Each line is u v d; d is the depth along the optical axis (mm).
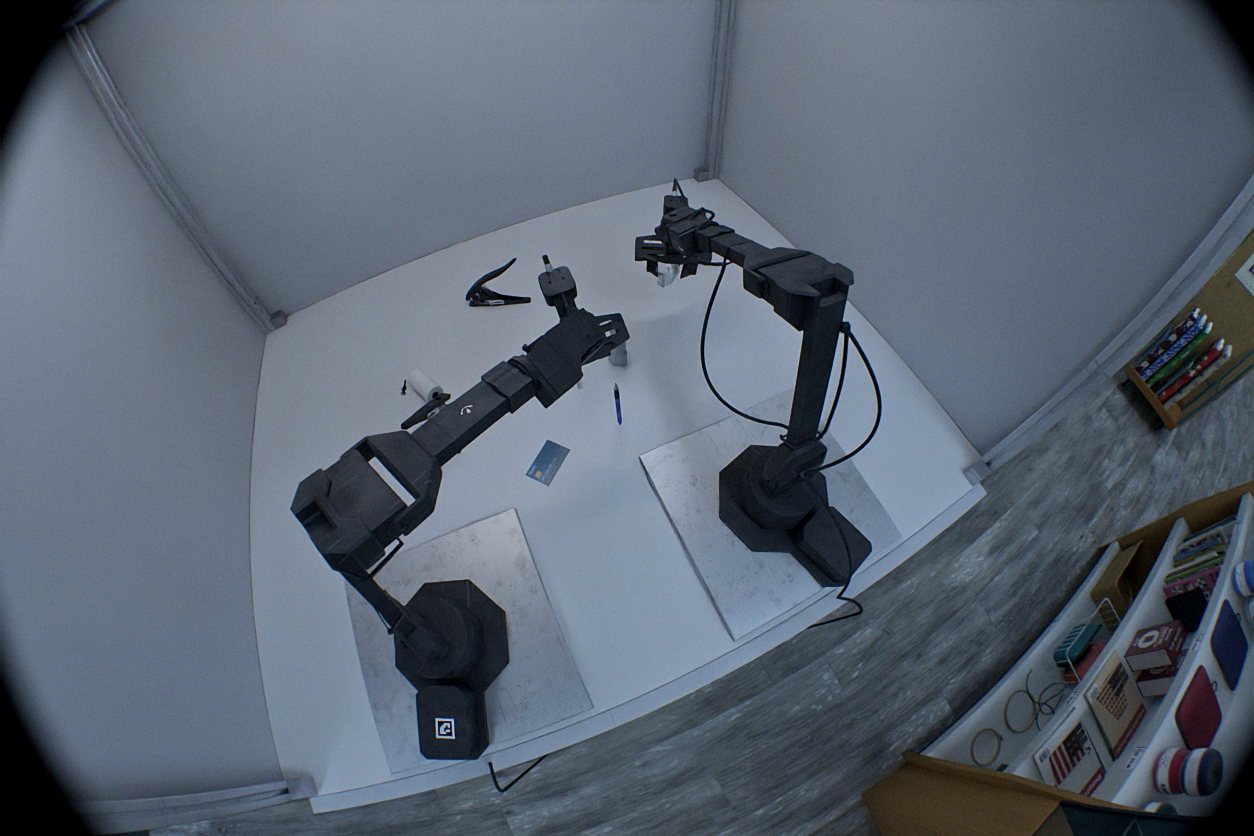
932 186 690
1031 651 1133
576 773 1133
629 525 761
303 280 1029
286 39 563
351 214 969
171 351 616
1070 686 1028
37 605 201
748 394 905
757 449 808
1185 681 466
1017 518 1538
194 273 731
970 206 633
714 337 989
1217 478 1516
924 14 506
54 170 286
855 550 656
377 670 596
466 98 884
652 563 724
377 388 927
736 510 746
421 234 1126
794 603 665
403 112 837
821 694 1251
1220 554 696
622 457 832
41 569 225
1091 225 436
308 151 783
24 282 252
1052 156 448
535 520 765
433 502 361
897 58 608
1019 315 624
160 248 606
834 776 1094
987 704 1058
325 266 1038
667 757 1163
